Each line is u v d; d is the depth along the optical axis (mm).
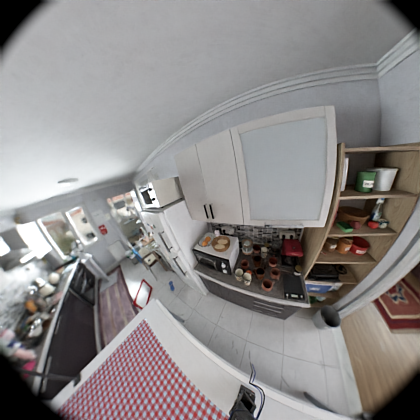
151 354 233
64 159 392
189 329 755
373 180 211
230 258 774
